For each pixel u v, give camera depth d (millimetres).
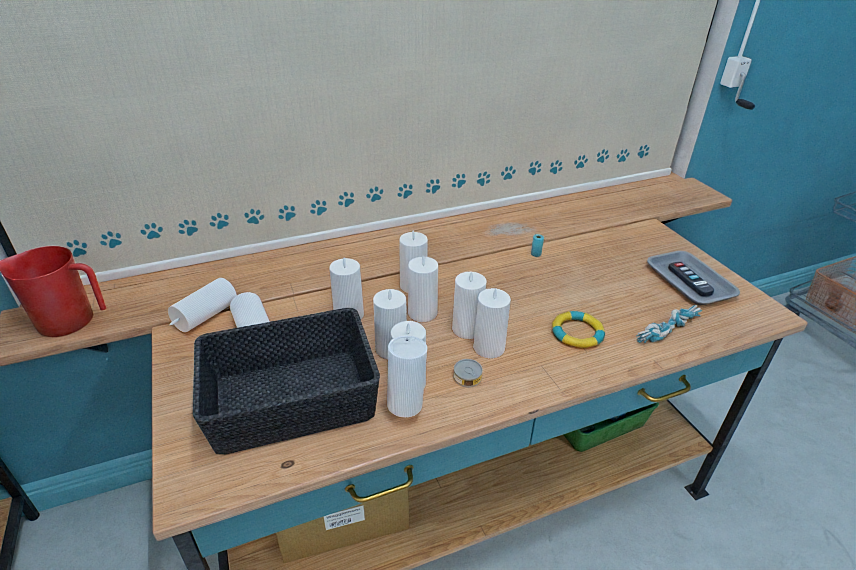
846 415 2192
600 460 1727
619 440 1790
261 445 1091
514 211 1897
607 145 1956
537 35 1630
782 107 2108
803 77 2061
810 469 1988
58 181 1368
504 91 1689
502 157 1818
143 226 1505
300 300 1477
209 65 1353
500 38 1593
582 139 1899
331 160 1602
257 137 1489
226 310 1456
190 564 1083
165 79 1334
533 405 1191
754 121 2093
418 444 1106
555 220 1848
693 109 2015
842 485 1936
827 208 2600
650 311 1456
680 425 1842
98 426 1750
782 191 2398
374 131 1604
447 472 1242
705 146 2069
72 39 1224
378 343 1285
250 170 1532
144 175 1436
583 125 1868
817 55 2025
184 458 1073
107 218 1458
